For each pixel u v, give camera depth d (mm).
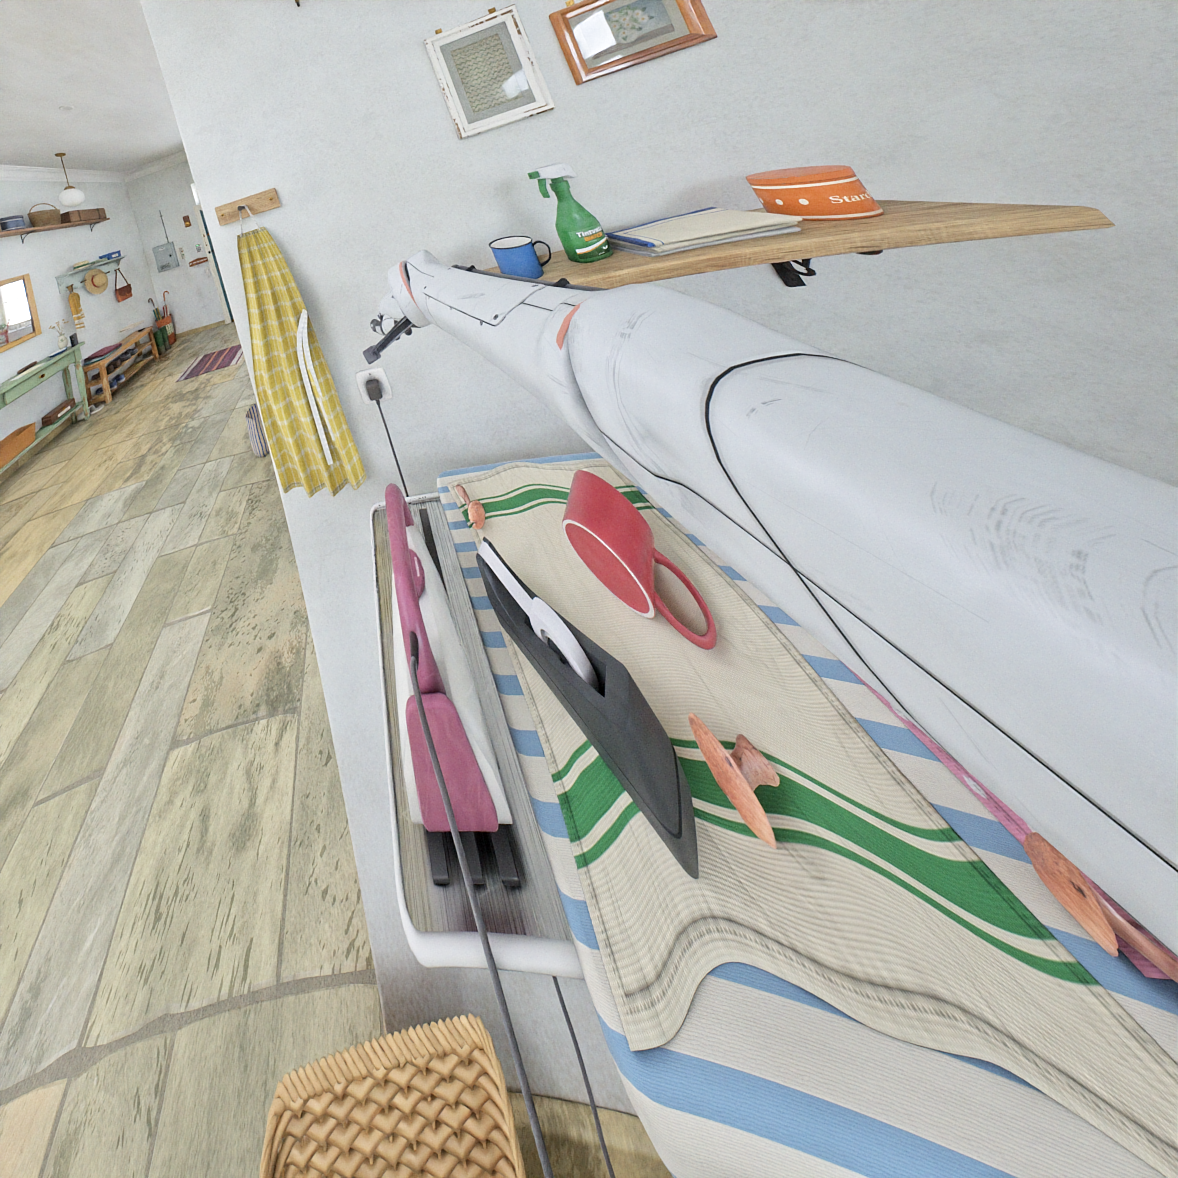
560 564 530
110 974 964
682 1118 331
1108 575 72
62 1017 962
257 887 945
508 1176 685
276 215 847
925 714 88
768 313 689
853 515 83
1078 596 72
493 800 400
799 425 91
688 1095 333
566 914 375
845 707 425
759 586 105
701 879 371
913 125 678
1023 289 657
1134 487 80
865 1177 320
